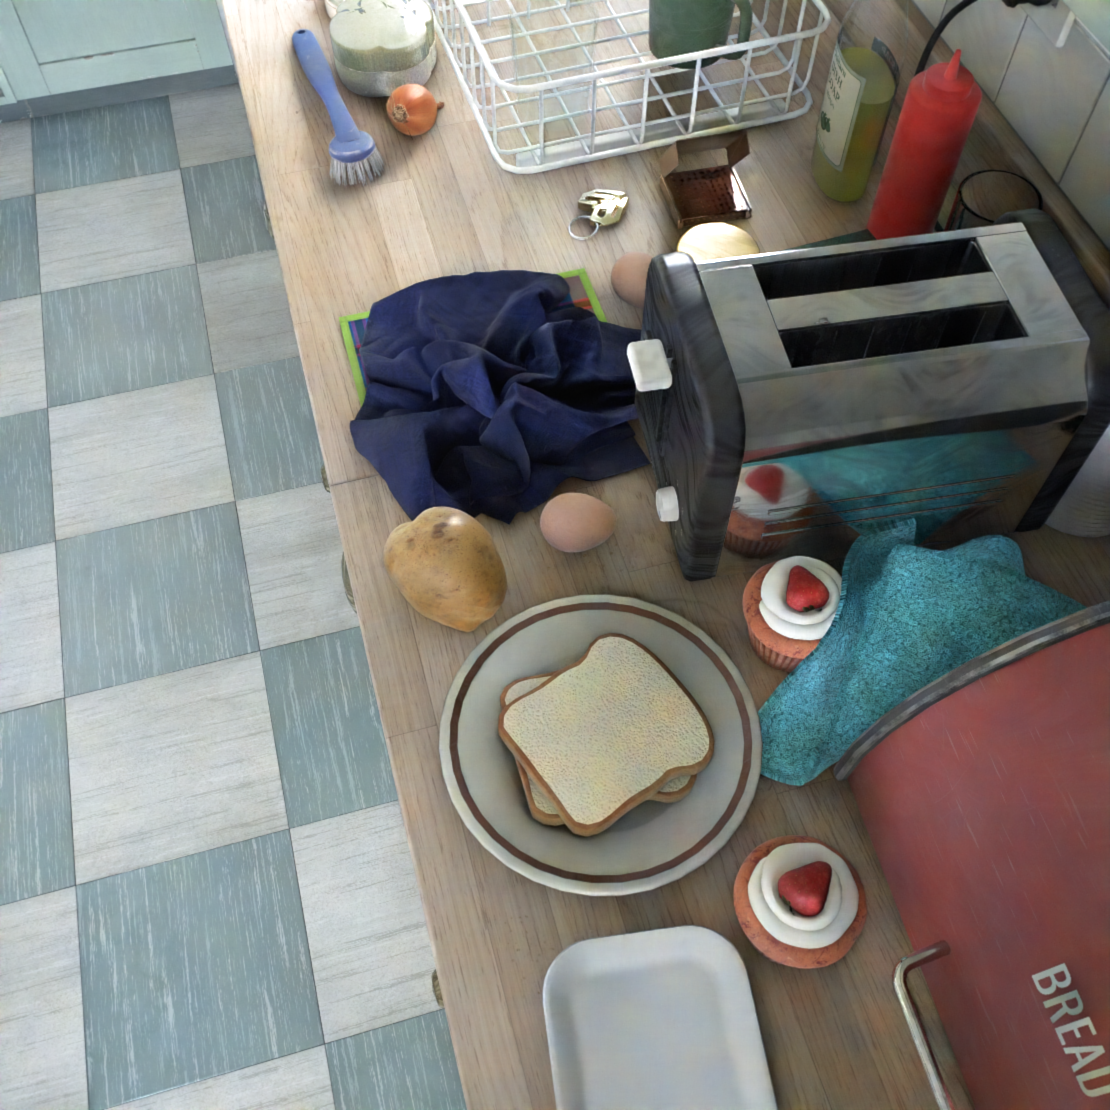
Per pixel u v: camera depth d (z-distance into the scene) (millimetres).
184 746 1723
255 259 2291
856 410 683
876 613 746
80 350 2158
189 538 1927
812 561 750
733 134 991
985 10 968
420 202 1033
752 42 985
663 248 1001
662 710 723
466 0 1205
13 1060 1486
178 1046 1495
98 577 1885
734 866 704
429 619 799
